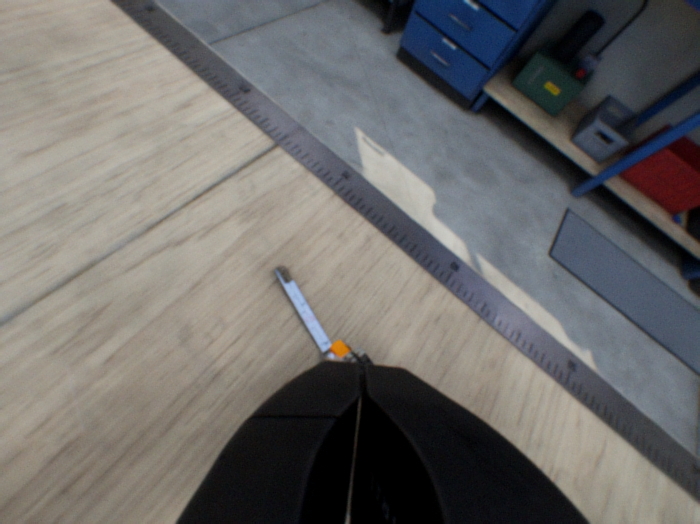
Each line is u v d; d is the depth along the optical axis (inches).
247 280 6.04
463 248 54.02
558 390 6.93
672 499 6.59
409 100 67.36
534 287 54.78
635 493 6.42
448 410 2.74
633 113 65.90
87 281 5.28
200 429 4.86
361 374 4.55
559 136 65.67
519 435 6.25
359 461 3.21
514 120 75.54
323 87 61.45
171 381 5.02
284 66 60.87
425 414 2.62
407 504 2.23
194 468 4.65
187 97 7.49
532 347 7.16
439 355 6.50
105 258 5.59
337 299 6.39
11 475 4.10
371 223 7.42
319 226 7.00
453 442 2.24
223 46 58.52
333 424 2.36
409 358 6.29
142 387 4.88
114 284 5.38
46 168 5.88
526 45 74.62
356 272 6.77
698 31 57.23
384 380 3.33
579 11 65.15
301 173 7.48
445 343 6.65
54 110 6.41
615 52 65.89
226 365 5.33
